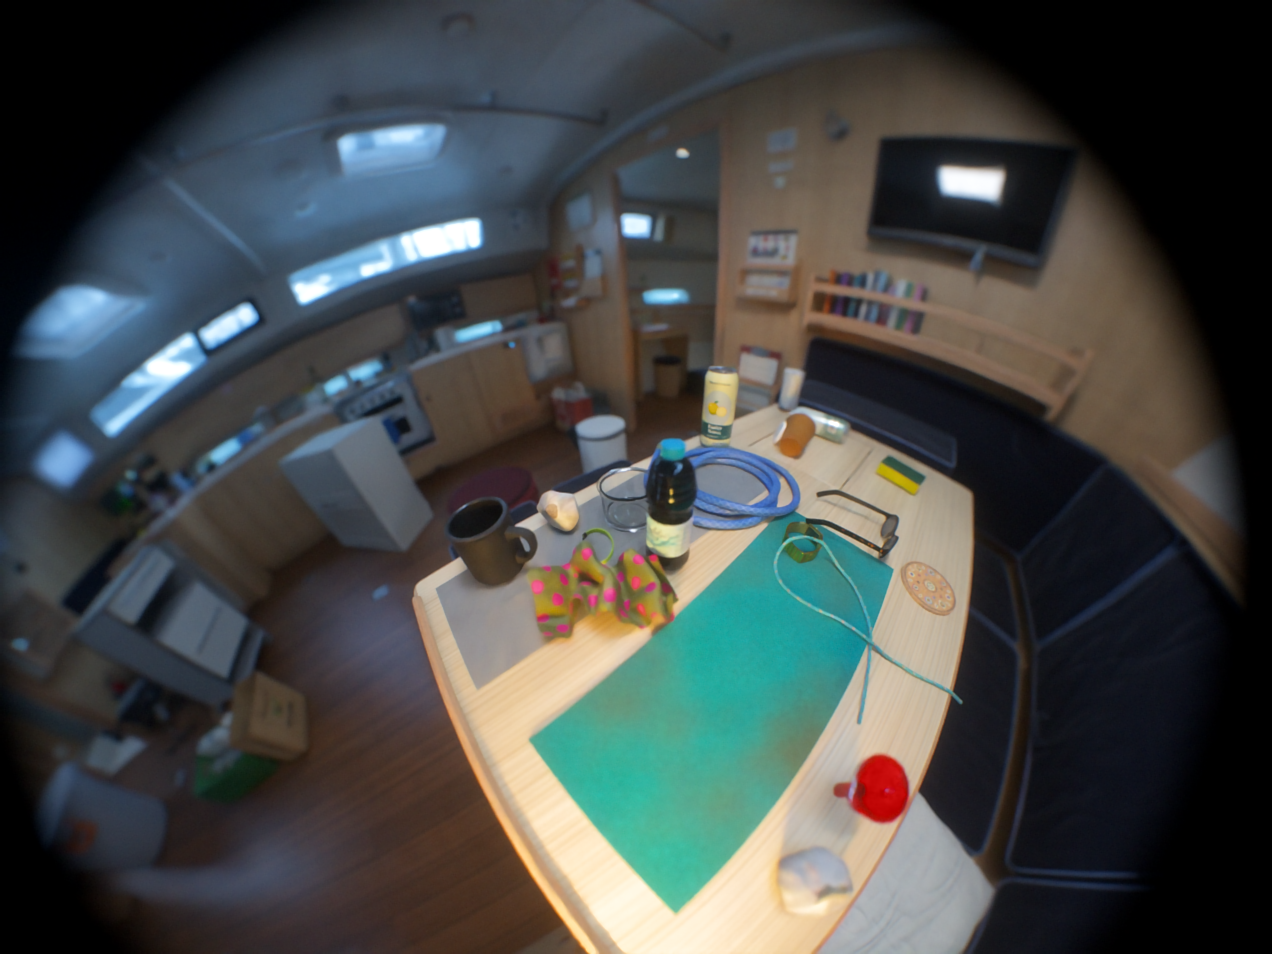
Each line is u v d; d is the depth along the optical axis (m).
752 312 1.068
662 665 0.290
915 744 0.189
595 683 0.287
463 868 0.588
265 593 1.459
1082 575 0.289
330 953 0.318
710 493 0.480
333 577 1.517
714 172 1.138
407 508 1.584
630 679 0.283
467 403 2.060
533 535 0.346
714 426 0.534
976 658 0.445
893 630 0.276
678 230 1.991
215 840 0.439
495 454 2.336
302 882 0.454
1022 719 0.349
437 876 0.562
